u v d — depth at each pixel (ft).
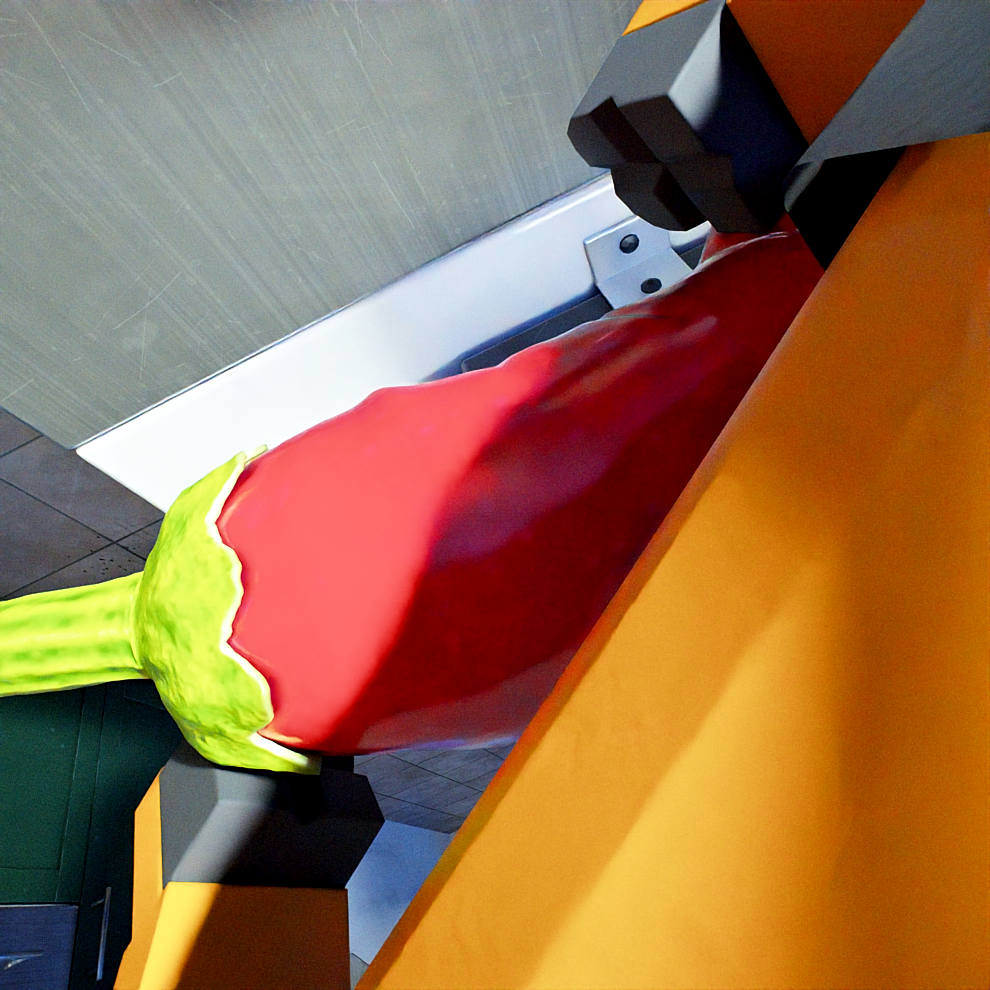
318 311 0.730
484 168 0.660
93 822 4.895
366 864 11.790
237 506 0.167
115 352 0.695
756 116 0.180
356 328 0.761
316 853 0.199
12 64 0.494
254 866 0.189
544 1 0.562
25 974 4.032
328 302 0.725
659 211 0.225
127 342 0.691
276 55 0.536
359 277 0.713
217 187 0.600
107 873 4.846
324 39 0.537
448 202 0.676
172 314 0.682
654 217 0.231
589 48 0.601
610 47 0.606
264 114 0.566
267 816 0.185
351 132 0.598
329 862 0.203
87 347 0.682
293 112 0.572
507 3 0.555
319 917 0.198
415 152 0.628
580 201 0.721
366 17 0.534
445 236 0.705
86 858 4.722
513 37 0.576
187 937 0.171
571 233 0.747
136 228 0.607
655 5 0.191
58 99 0.518
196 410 0.783
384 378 0.830
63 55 0.498
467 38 0.567
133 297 0.656
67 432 0.753
